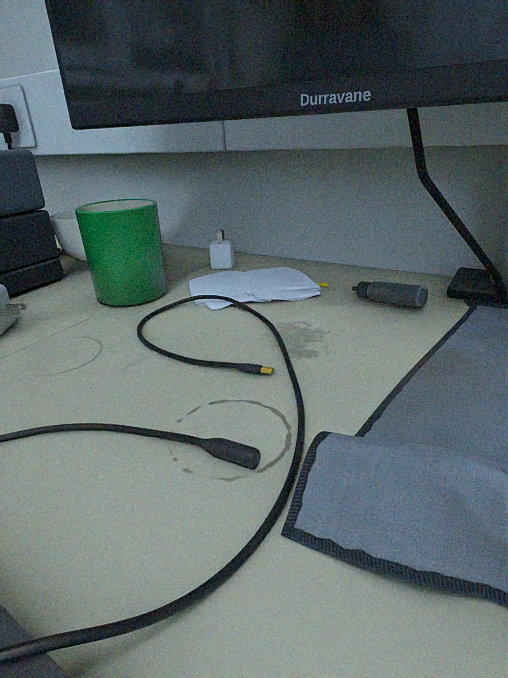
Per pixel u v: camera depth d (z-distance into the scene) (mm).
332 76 273
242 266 547
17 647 125
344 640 146
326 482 187
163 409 274
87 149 625
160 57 331
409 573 158
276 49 284
